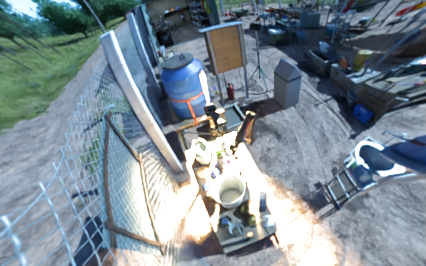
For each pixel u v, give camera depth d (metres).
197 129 3.204
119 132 1.169
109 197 0.694
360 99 2.695
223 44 2.606
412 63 2.340
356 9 5.189
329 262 1.462
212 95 2.614
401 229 1.581
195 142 1.911
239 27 2.434
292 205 2.061
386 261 1.455
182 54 1.967
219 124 1.509
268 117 3.101
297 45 4.848
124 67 1.368
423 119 2.415
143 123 1.855
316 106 3.070
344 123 2.681
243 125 1.670
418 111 2.530
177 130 2.313
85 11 24.968
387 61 3.724
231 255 1.770
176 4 6.988
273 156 2.599
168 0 6.642
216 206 1.583
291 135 2.773
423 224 1.609
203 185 1.665
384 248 1.500
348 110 2.848
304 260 1.512
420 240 1.542
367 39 4.843
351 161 1.394
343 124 2.673
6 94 7.530
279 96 3.111
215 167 1.857
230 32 2.488
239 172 1.684
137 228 0.828
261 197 1.377
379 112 2.394
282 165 2.475
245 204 1.548
